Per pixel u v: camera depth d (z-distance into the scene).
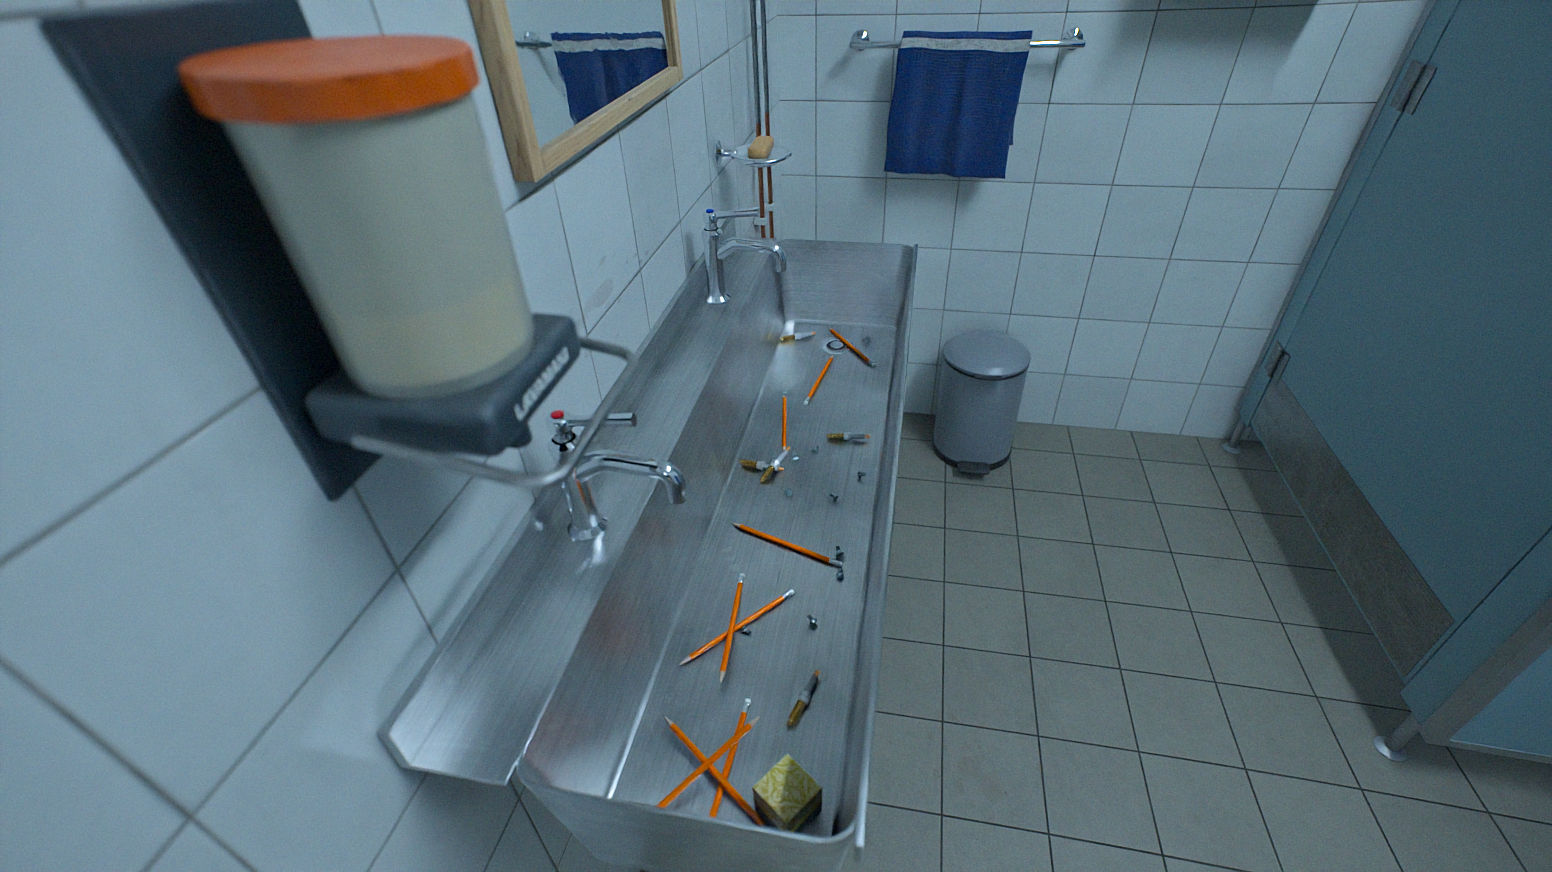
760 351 1.398
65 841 0.374
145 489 0.391
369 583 0.562
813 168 2.011
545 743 0.653
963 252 2.078
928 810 1.390
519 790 0.834
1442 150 1.473
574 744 0.704
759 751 0.807
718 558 1.045
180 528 0.411
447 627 0.667
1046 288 2.098
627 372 0.549
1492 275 1.317
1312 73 1.673
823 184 2.033
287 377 0.461
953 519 2.033
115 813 0.395
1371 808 1.381
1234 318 2.050
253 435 0.450
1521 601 1.198
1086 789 1.415
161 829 0.421
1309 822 1.361
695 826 0.583
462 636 0.670
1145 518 2.014
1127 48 1.704
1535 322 1.223
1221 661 1.639
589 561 0.796
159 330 0.390
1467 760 1.454
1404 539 1.462
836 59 1.831
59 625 0.360
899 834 1.356
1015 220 1.995
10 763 0.348
